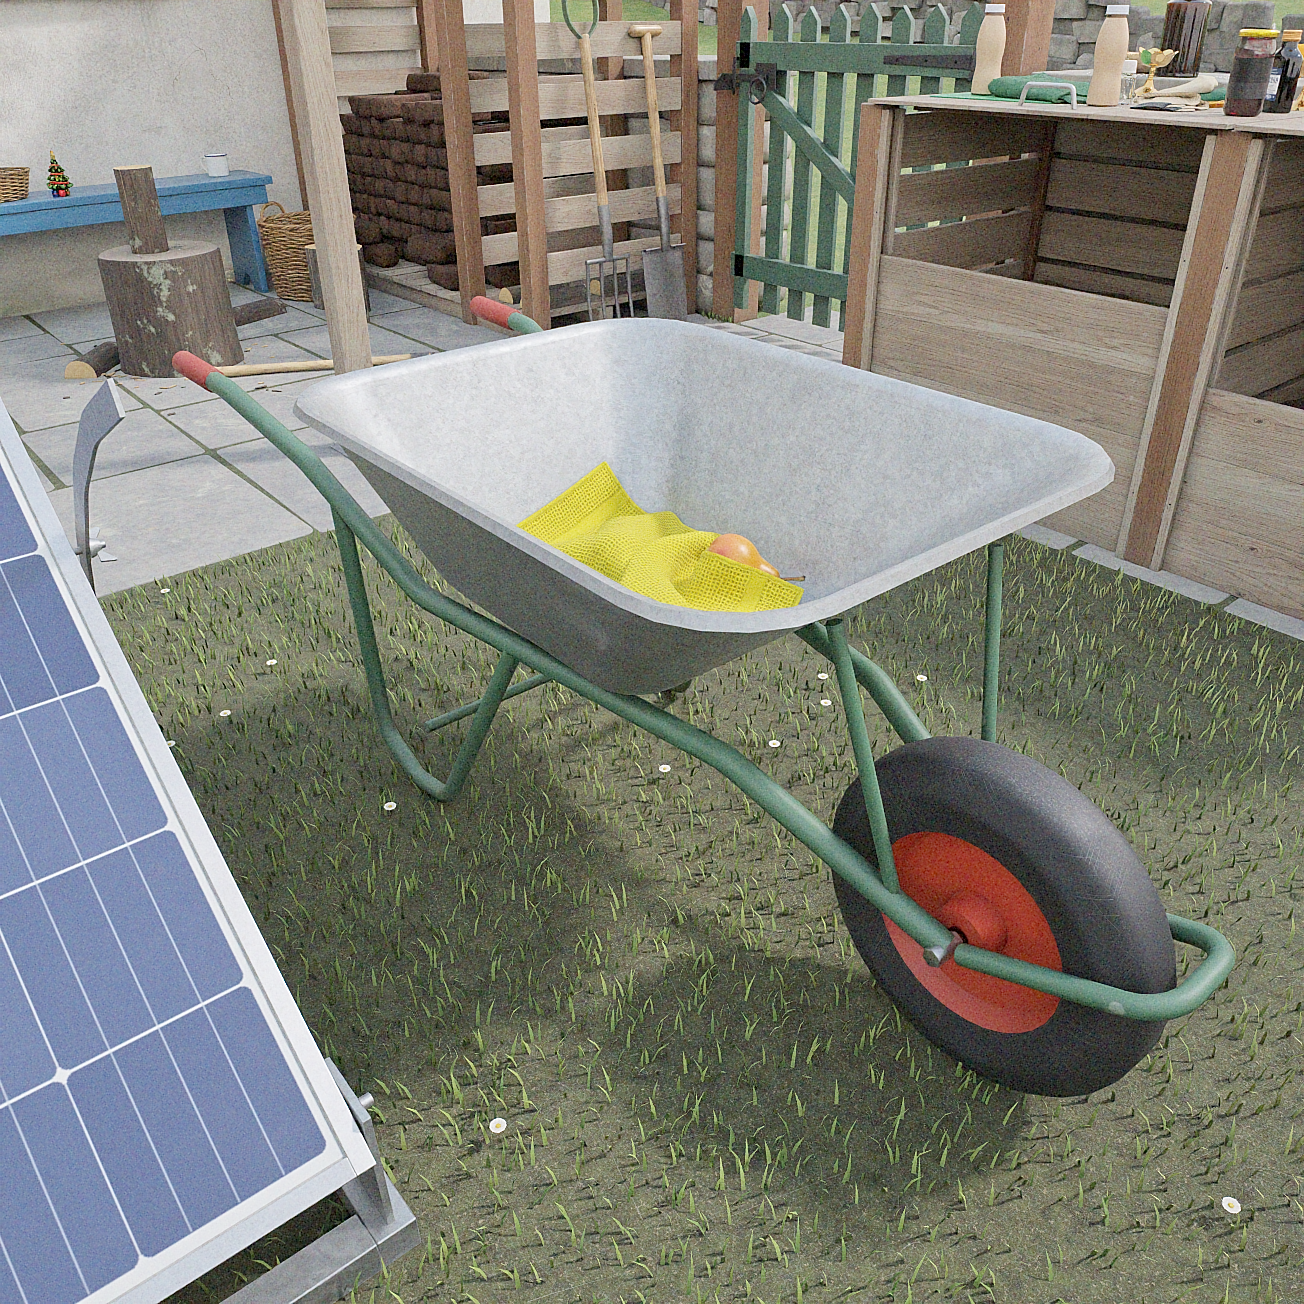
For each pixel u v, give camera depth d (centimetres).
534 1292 94.8
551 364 153.9
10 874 89.5
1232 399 194.6
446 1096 112.5
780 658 188.6
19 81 390.1
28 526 105.1
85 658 100.8
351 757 164.2
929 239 258.9
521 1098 112.3
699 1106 111.3
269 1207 84.2
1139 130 255.5
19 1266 76.9
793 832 109.7
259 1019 91.1
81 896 90.7
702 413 153.8
